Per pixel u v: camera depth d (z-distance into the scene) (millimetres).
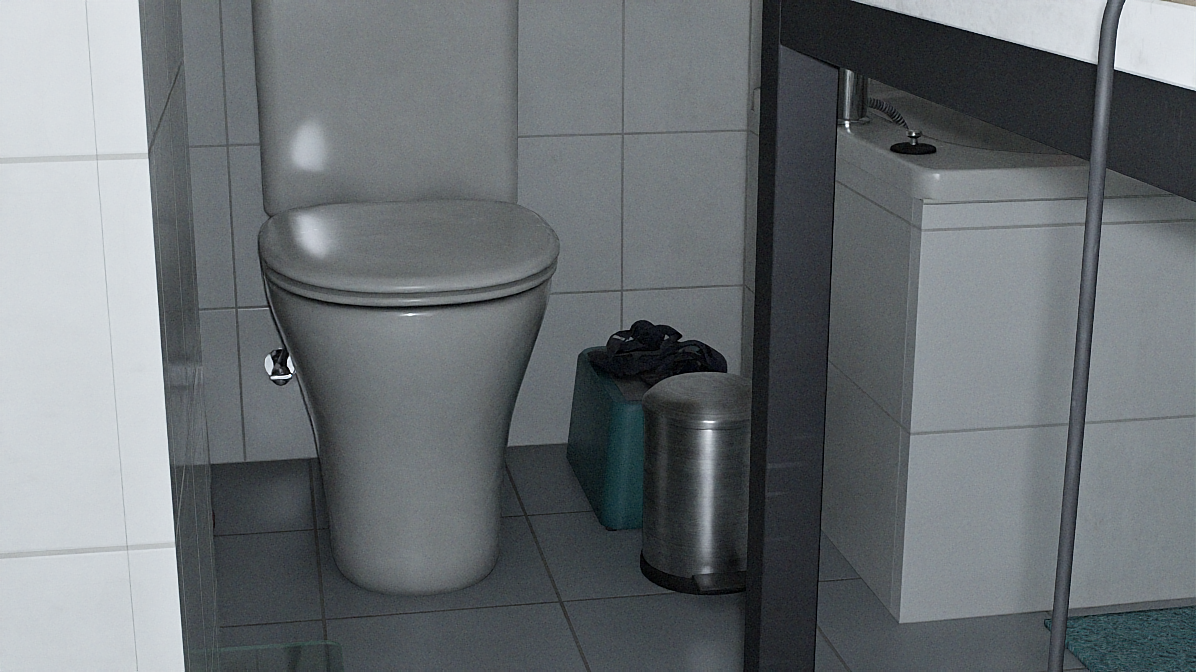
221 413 2663
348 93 2389
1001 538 2128
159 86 1157
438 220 2229
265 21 2343
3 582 1077
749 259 2732
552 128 2638
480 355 2052
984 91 841
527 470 2660
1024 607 2161
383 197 2439
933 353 2042
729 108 2682
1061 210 2023
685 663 2032
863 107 2306
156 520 1085
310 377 2120
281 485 2594
